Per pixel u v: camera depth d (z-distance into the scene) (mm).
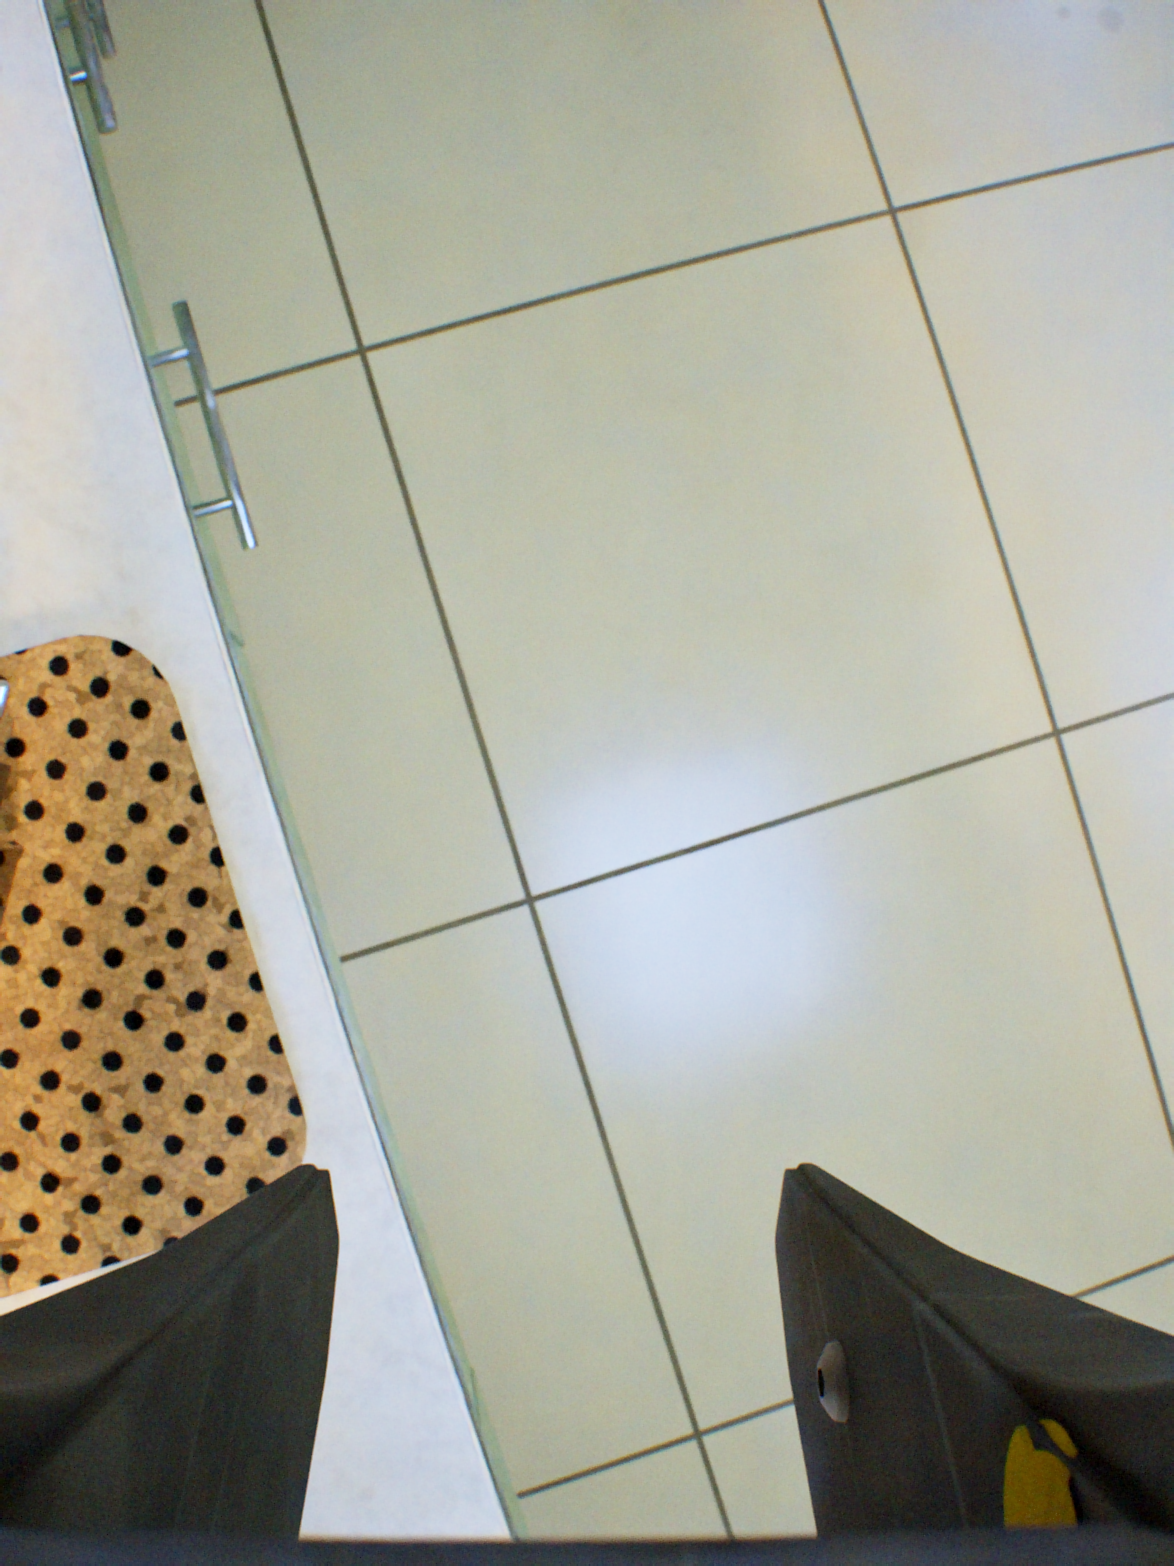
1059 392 1402
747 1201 1357
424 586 1336
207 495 1317
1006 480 1394
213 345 1320
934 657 1384
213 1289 106
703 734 1360
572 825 1346
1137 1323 96
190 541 432
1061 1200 1388
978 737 1387
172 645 431
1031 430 1398
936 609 1385
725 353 1368
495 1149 1334
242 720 432
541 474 1349
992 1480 87
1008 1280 107
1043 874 1391
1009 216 1400
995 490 1393
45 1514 73
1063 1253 1387
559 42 1357
